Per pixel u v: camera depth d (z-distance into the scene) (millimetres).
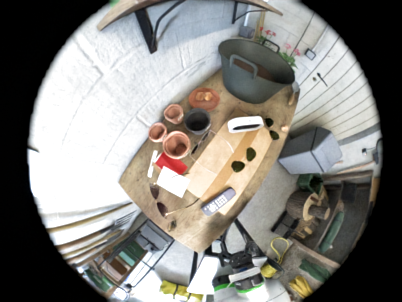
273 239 1069
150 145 469
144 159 457
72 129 127
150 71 253
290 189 1223
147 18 90
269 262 820
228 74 398
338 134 574
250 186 435
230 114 497
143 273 896
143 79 255
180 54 285
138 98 293
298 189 1217
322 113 651
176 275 944
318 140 649
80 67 63
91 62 82
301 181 1220
